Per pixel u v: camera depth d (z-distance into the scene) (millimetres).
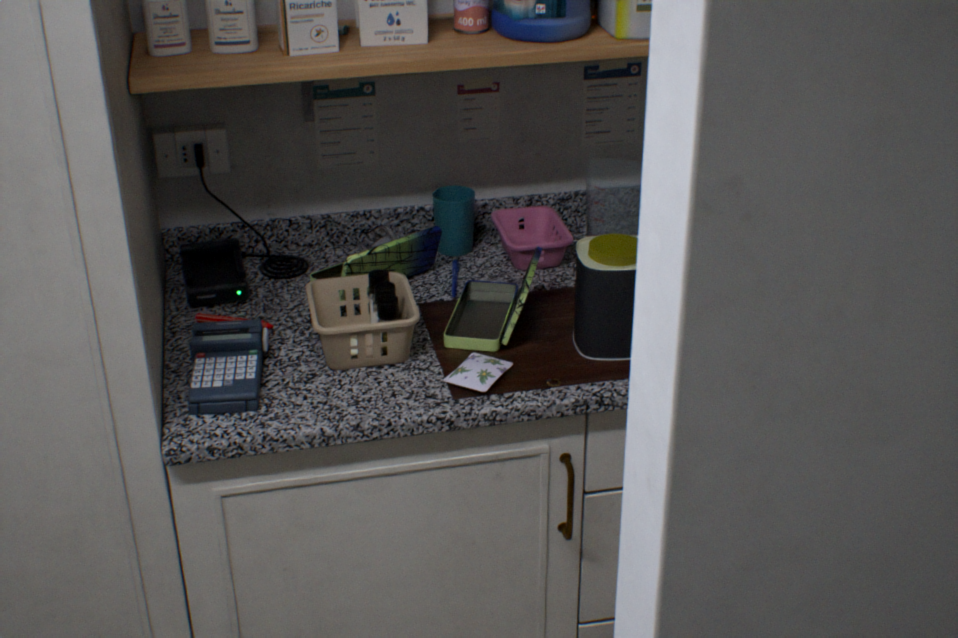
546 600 1936
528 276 1863
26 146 1429
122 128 1587
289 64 1790
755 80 354
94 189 1470
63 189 1458
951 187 386
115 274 1527
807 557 449
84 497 1669
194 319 1948
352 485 1753
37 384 1575
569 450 1806
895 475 439
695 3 346
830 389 414
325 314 1906
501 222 2181
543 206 2192
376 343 1789
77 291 1527
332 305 1904
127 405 1617
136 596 1762
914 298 403
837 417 420
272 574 1798
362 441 1694
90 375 1585
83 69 1401
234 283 1980
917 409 426
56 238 1489
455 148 2159
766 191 372
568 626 1973
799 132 365
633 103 2189
